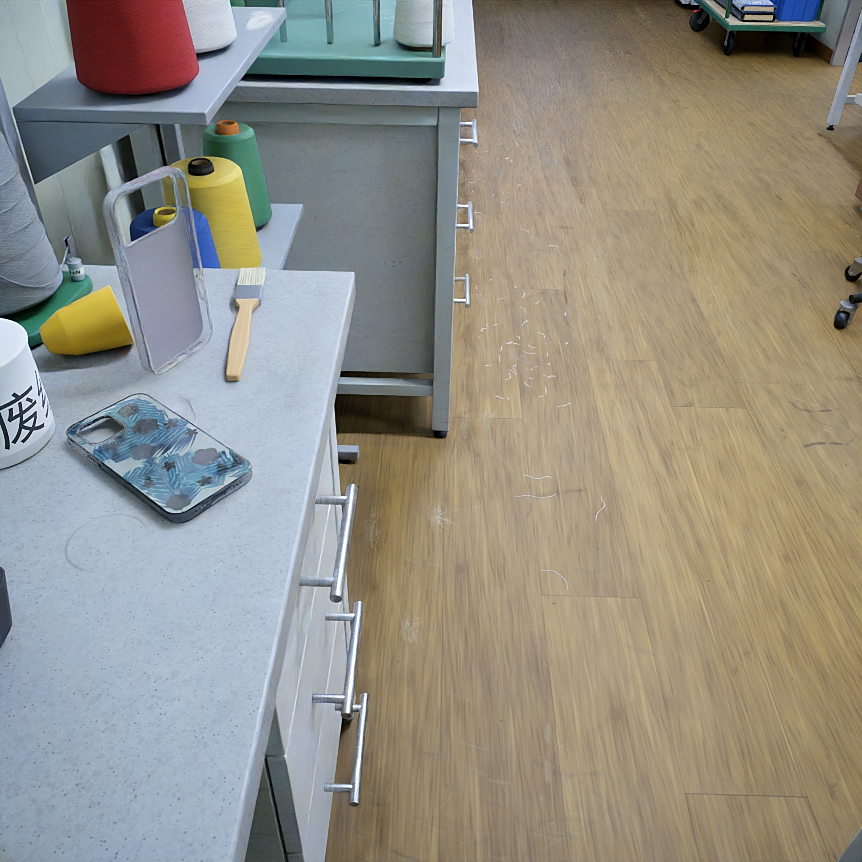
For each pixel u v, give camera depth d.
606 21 5.427
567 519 1.722
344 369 1.858
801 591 1.577
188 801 0.420
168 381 0.714
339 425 1.962
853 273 2.565
